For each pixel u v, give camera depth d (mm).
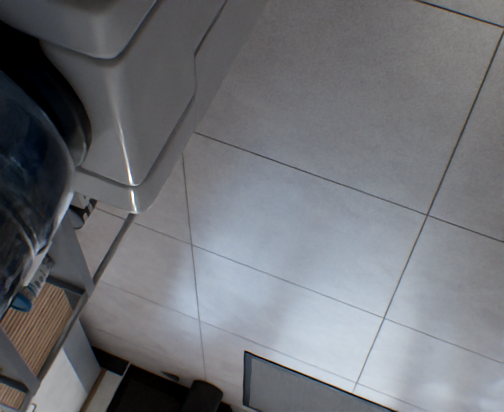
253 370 4226
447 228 2415
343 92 2083
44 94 650
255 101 2267
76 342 4385
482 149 2052
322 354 3667
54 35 603
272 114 2286
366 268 2823
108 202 812
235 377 4474
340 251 2795
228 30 853
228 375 4494
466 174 2163
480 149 2055
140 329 4432
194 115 844
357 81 2026
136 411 4966
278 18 1949
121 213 3255
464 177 2177
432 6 1729
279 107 2246
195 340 4215
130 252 3562
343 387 3921
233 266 3252
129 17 598
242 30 905
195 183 2801
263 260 3096
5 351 2100
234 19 860
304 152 2380
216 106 2363
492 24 1705
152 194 803
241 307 3582
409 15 1776
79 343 4438
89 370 4783
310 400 4268
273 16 1950
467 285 2646
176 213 3056
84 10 565
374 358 3467
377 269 2797
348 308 3152
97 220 3411
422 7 1742
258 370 4194
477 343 2965
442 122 2027
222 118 2402
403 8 1766
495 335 2858
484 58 1793
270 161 2494
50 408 4360
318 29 1926
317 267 2965
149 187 787
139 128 702
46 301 3801
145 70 667
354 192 2452
